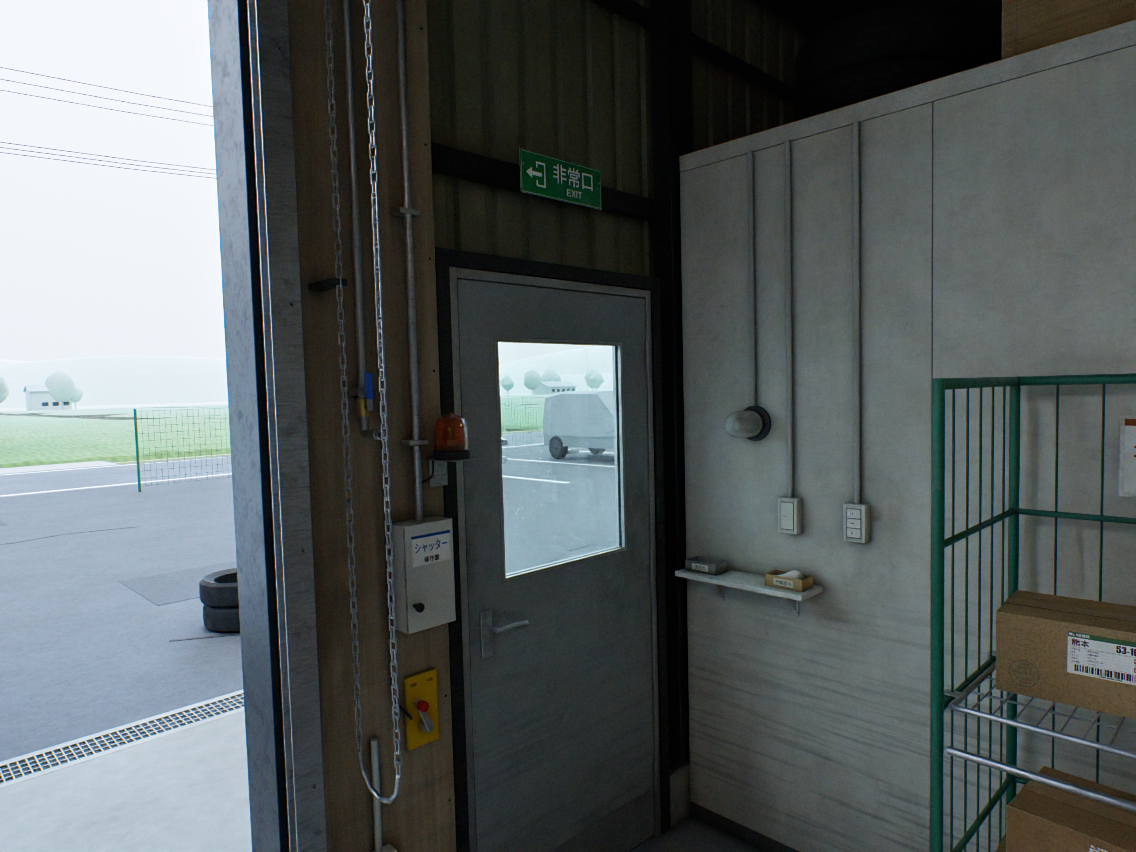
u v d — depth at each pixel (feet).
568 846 8.006
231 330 5.767
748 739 8.828
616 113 9.017
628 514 8.592
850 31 7.726
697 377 9.043
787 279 8.040
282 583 5.466
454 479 6.776
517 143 7.858
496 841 7.287
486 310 7.047
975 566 6.927
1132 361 5.994
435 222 7.150
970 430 6.888
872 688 7.705
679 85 9.089
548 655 7.732
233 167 5.550
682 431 9.295
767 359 8.348
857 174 7.440
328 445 5.897
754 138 8.299
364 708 6.178
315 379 5.807
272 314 5.235
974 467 6.882
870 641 7.690
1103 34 6.000
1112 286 6.058
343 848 6.070
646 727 8.920
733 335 8.645
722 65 10.416
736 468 8.724
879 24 7.576
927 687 7.305
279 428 5.290
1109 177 6.029
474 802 7.064
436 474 6.619
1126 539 6.092
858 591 7.751
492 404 7.125
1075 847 5.261
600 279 8.100
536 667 7.615
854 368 7.572
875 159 7.361
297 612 5.416
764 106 11.403
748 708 8.802
